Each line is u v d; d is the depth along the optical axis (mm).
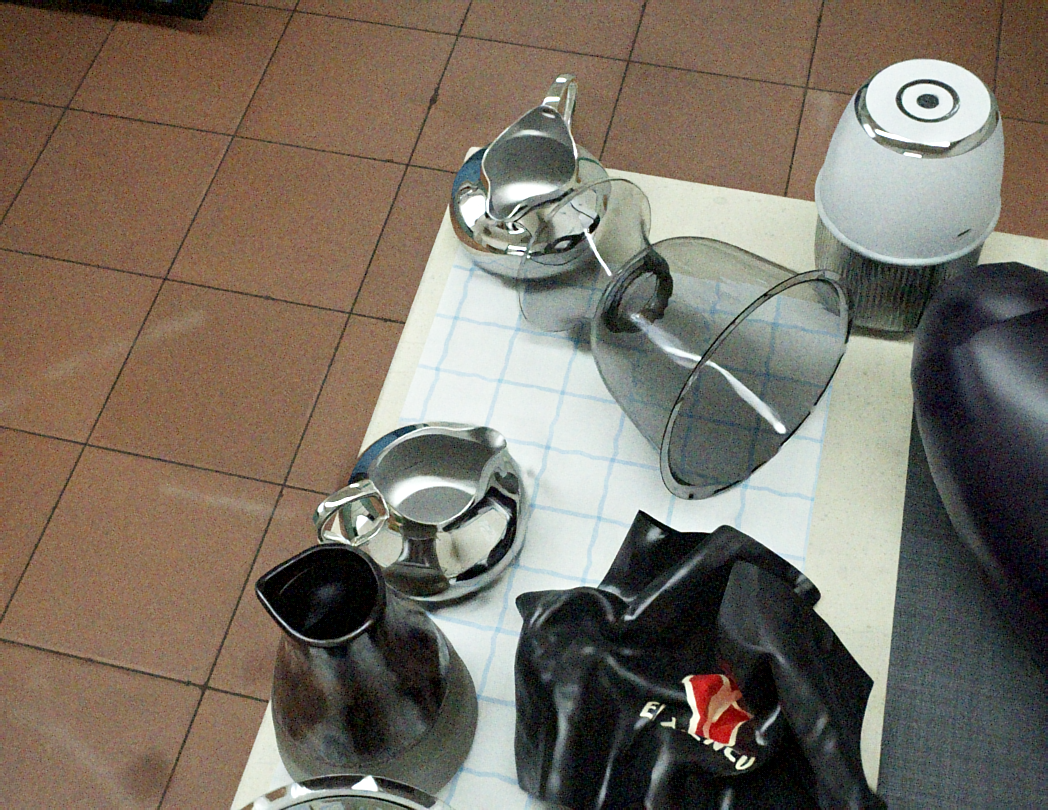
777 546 656
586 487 676
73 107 1860
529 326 728
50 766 1378
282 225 1738
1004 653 622
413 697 530
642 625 601
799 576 624
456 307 737
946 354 584
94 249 1728
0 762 1382
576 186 710
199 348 1642
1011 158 1754
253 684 1417
